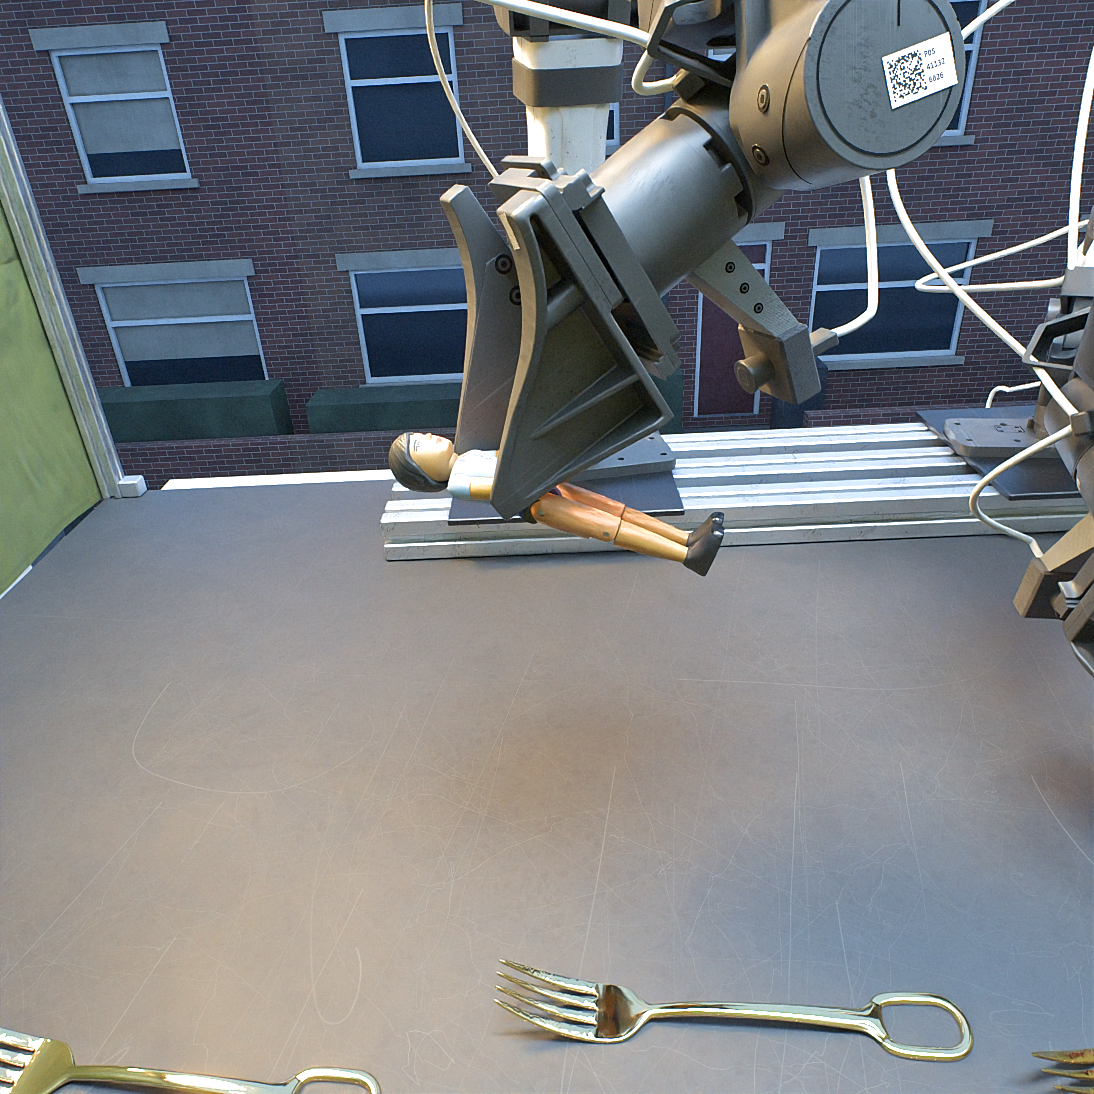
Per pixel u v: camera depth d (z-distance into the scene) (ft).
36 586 2.364
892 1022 1.171
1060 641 1.905
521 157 1.054
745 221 1.119
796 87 0.851
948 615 2.016
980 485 1.571
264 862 1.471
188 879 1.447
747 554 2.317
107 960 1.318
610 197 1.048
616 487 2.384
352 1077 1.135
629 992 1.220
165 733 1.785
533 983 1.248
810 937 1.291
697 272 1.155
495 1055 1.159
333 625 2.114
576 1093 1.110
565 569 2.297
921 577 2.170
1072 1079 1.094
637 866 1.423
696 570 1.173
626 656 1.939
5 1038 1.197
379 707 1.824
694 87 1.057
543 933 1.321
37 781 1.678
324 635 2.077
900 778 1.567
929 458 2.495
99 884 1.448
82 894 1.431
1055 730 1.657
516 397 1.049
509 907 1.365
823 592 2.132
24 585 2.372
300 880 1.434
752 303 1.200
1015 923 1.294
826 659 1.891
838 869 1.397
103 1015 1.239
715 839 1.465
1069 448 1.452
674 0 0.971
